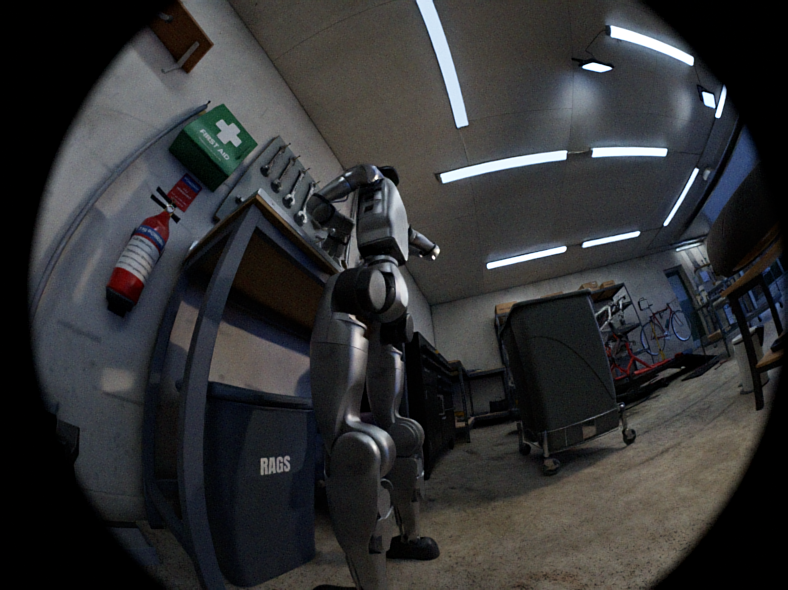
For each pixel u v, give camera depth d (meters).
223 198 0.681
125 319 0.290
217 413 0.265
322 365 0.347
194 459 0.168
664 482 0.212
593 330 0.896
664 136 1.085
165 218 0.380
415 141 1.744
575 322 0.939
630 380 1.422
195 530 0.103
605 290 3.019
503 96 1.311
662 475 0.245
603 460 0.580
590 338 0.883
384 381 0.540
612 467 0.482
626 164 1.646
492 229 2.845
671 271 3.006
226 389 0.286
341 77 1.145
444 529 0.445
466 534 0.398
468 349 4.098
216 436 0.247
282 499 0.301
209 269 0.556
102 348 0.204
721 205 1.309
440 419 1.357
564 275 4.000
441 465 1.220
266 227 0.432
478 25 0.775
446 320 4.517
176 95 0.339
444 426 1.428
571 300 0.993
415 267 3.540
